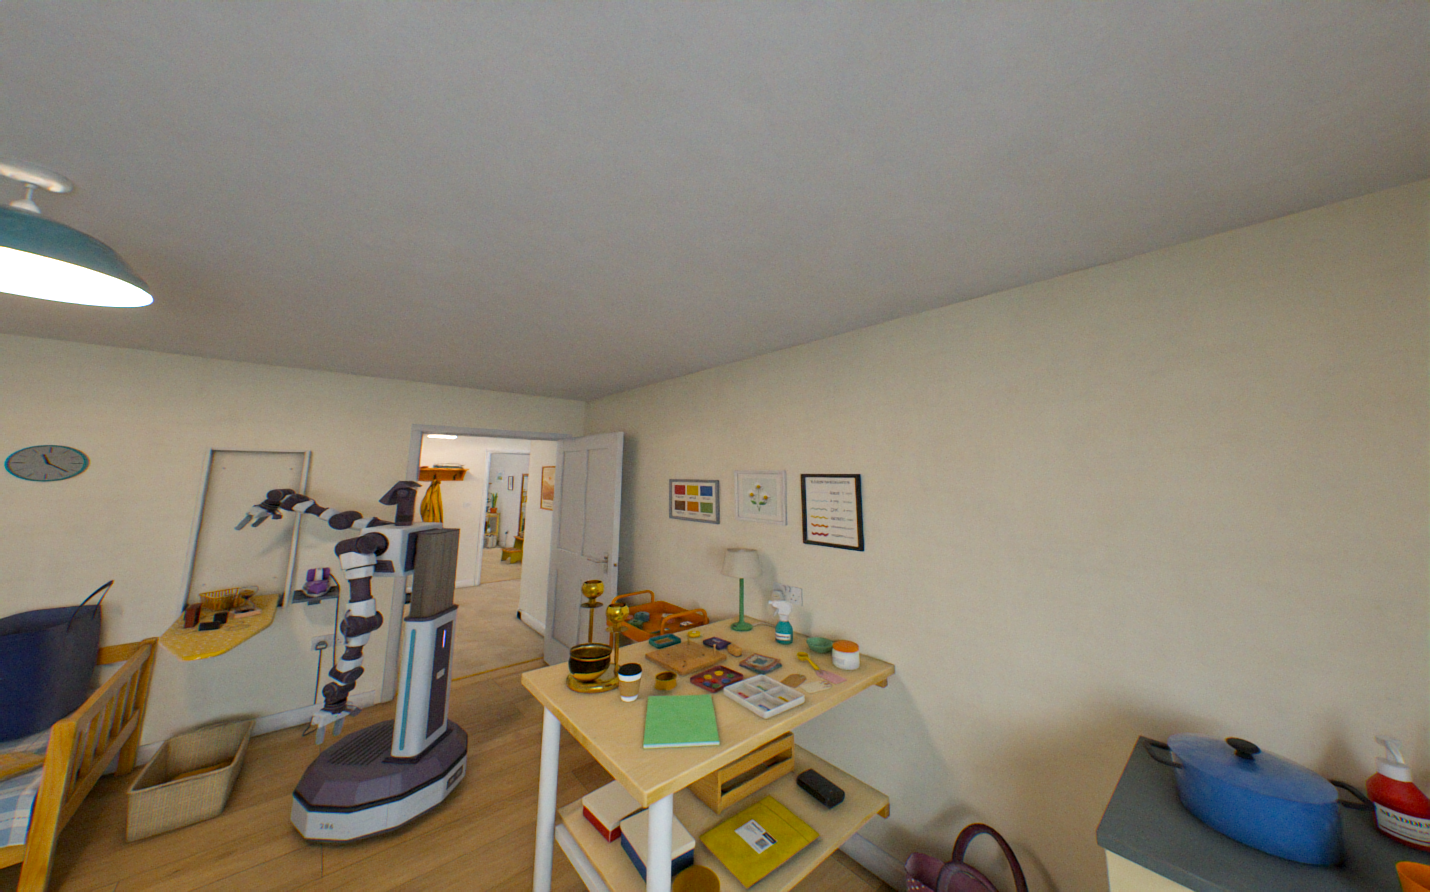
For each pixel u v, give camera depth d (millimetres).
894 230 1041
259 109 707
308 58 619
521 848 1549
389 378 2705
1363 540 859
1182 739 856
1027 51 602
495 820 1673
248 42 597
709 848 1236
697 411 2435
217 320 1692
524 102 690
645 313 1587
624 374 2552
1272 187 878
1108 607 1118
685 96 677
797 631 1800
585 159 814
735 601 2073
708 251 1145
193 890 1385
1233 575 974
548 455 3945
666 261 1200
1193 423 1043
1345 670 858
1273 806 709
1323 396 911
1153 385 1100
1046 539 1227
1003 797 1237
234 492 2243
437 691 1829
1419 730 796
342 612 2463
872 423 1652
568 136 759
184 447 2161
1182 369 1066
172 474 2128
